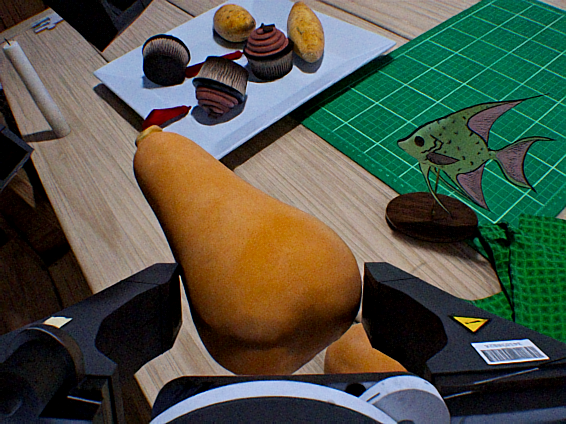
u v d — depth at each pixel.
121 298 0.135
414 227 0.392
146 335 0.144
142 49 0.587
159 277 0.154
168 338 0.153
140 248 0.437
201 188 0.169
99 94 0.636
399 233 0.402
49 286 1.386
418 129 0.329
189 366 0.351
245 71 0.516
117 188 0.498
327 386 0.073
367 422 0.063
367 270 0.165
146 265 0.423
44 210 0.629
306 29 0.551
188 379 0.074
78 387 0.090
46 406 0.086
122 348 0.131
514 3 0.630
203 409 0.064
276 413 0.060
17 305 1.356
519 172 0.329
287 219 0.159
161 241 0.439
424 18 0.636
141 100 0.566
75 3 0.105
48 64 0.732
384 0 0.688
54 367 0.084
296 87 0.554
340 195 0.442
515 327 0.115
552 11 0.604
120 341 0.130
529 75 0.515
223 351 0.151
